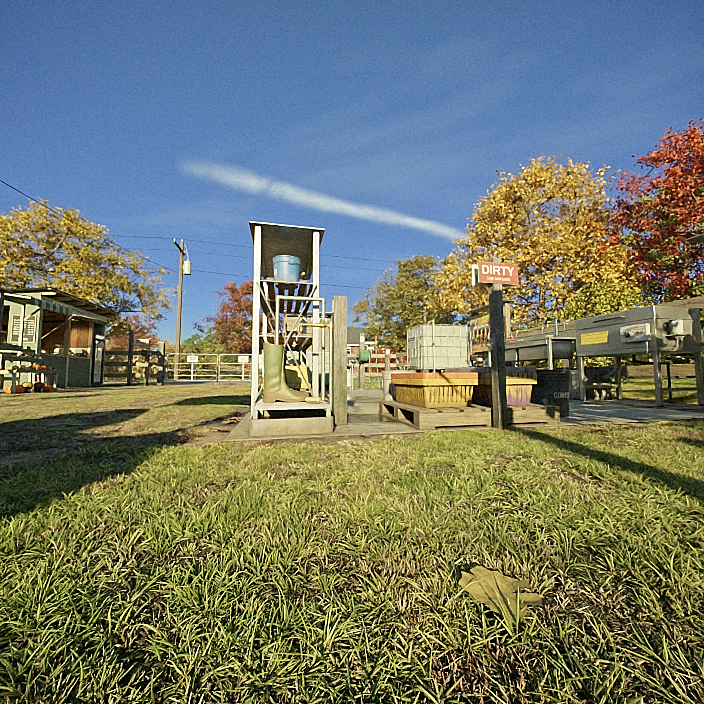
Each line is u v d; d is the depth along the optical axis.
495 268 1.979
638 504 0.784
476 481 0.974
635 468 1.036
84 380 9.550
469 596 0.449
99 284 22.464
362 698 0.319
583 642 0.382
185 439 1.593
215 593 0.471
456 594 0.446
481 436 1.623
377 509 0.740
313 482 0.947
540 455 1.274
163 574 0.518
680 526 0.671
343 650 0.374
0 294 5.117
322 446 1.432
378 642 0.383
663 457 1.176
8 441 1.592
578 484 0.899
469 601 0.442
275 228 2.613
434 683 0.324
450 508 0.730
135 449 1.364
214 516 0.679
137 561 0.552
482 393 2.222
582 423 2.117
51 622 0.418
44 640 0.384
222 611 0.421
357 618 0.418
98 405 3.407
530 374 2.205
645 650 0.374
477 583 0.462
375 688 0.327
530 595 0.439
